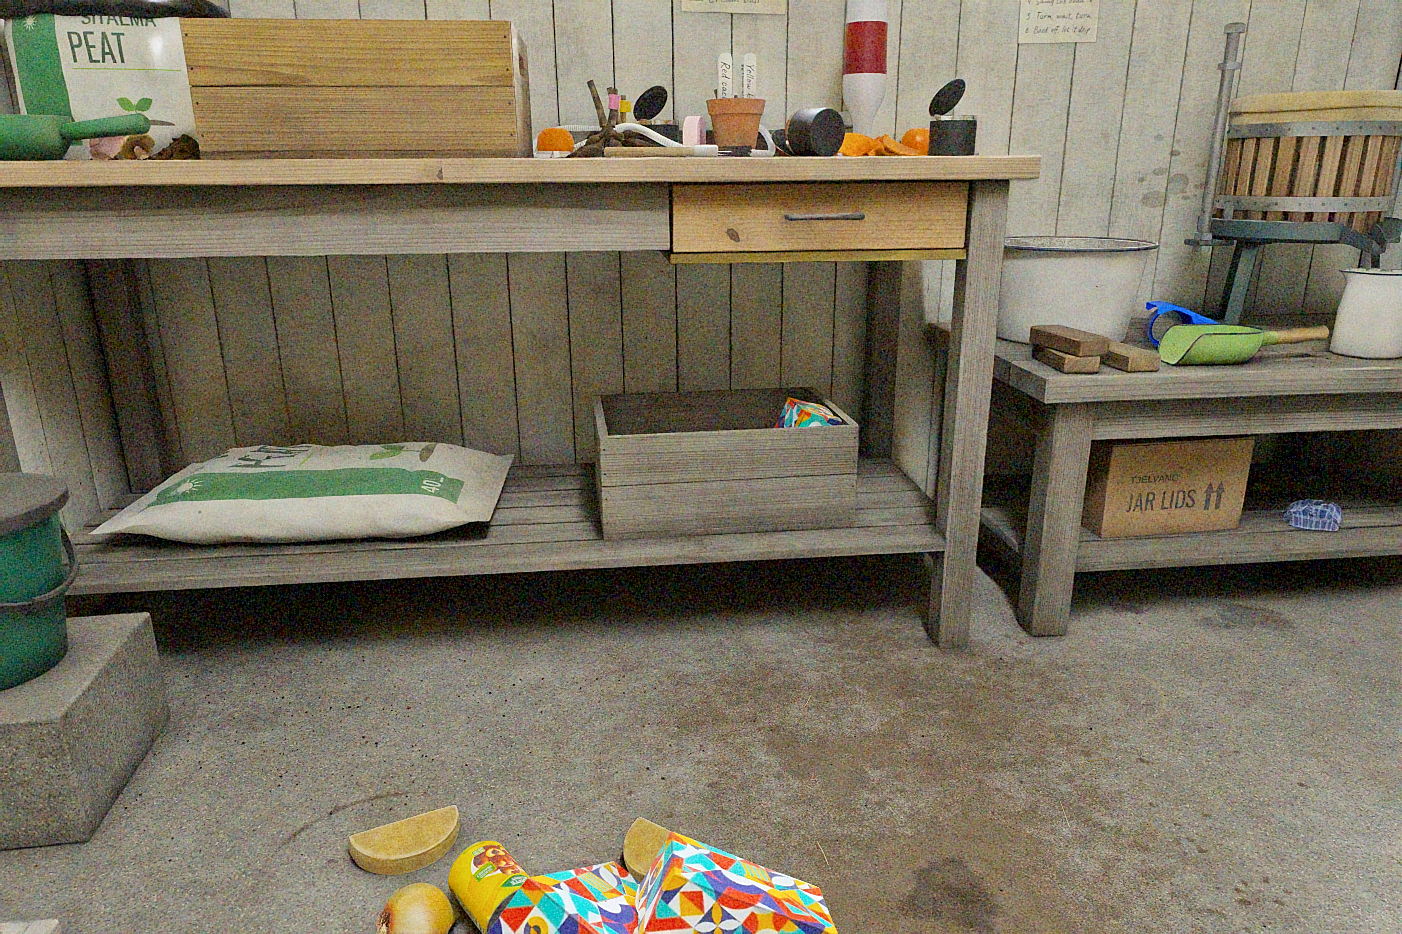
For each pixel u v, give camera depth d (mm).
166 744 1447
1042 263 1780
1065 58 1995
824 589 1963
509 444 2114
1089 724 1484
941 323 2113
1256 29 2020
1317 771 1366
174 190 1353
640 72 1909
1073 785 1338
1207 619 1823
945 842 1227
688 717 1509
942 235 1496
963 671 1641
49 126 1339
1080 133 2046
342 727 1488
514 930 908
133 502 1876
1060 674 1630
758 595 1937
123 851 1220
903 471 2242
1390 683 1595
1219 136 1824
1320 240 1755
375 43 1358
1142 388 1593
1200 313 2204
